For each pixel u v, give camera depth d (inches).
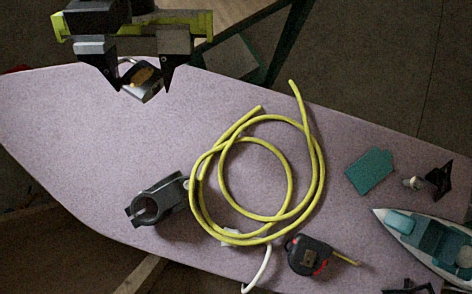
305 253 18.17
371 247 19.37
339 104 54.44
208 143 19.74
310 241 18.40
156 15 11.37
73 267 28.05
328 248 18.31
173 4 19.41
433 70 54.49
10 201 54.44
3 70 55.45
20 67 48.11
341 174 19.57
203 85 19.88
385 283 19.26
